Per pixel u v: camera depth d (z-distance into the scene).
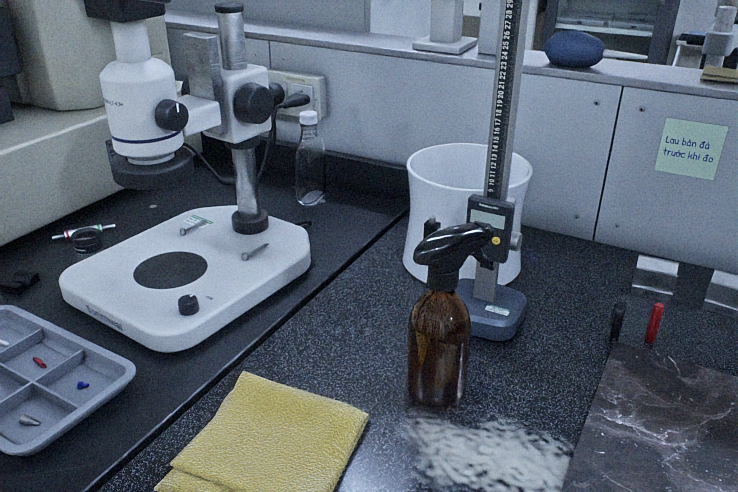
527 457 0.623
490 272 0.780
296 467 0.597
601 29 3.465
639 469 0.606
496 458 0.621
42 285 0.887
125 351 0.763
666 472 0.603
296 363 0.744
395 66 1.043
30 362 0.739
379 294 0.868
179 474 0.593
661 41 3.297
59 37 1.017
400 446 0.635
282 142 1.202
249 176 0.908
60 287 0.829
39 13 0.994
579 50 0.903
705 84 0.850
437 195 0.821
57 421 0.659
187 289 0.813
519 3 0.630
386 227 1.042
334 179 1.173
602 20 3.486
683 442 0.635
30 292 0.872
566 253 0.964
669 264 0.863
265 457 0.608
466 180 0.959
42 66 1.038
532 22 3.471
